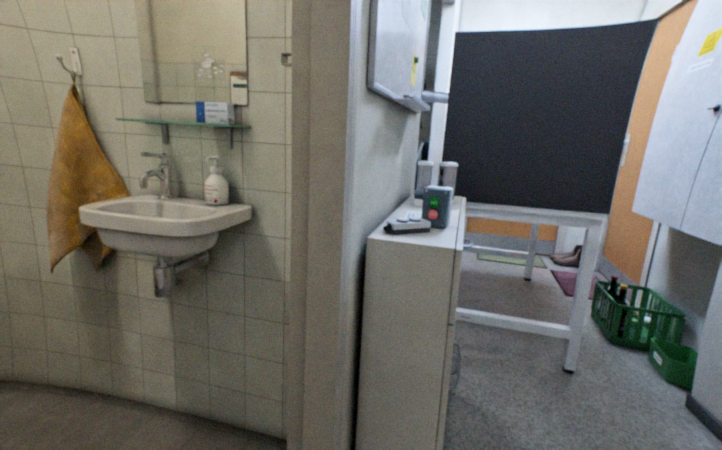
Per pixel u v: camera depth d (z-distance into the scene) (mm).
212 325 1399
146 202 1237
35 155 1463
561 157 1704
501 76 1705
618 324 2172
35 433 1457
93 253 1461
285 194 1216
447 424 1520
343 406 907
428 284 867
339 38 657
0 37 1384
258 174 1228
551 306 2654
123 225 1032
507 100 1717
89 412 1525
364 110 812
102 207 1146
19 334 1669
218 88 1202
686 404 1760
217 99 1210
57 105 1390
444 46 3072
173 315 1440
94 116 1359
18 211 1540
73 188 1320
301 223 762
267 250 1275
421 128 3572
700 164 1832
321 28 662
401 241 867
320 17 659
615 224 3174
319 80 680
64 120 1309
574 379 1856
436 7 3623
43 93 1394
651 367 2018
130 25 1249
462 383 1773
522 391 1743
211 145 1255
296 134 728
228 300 1358
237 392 1426
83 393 1625
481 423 1535
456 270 845
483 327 2305
